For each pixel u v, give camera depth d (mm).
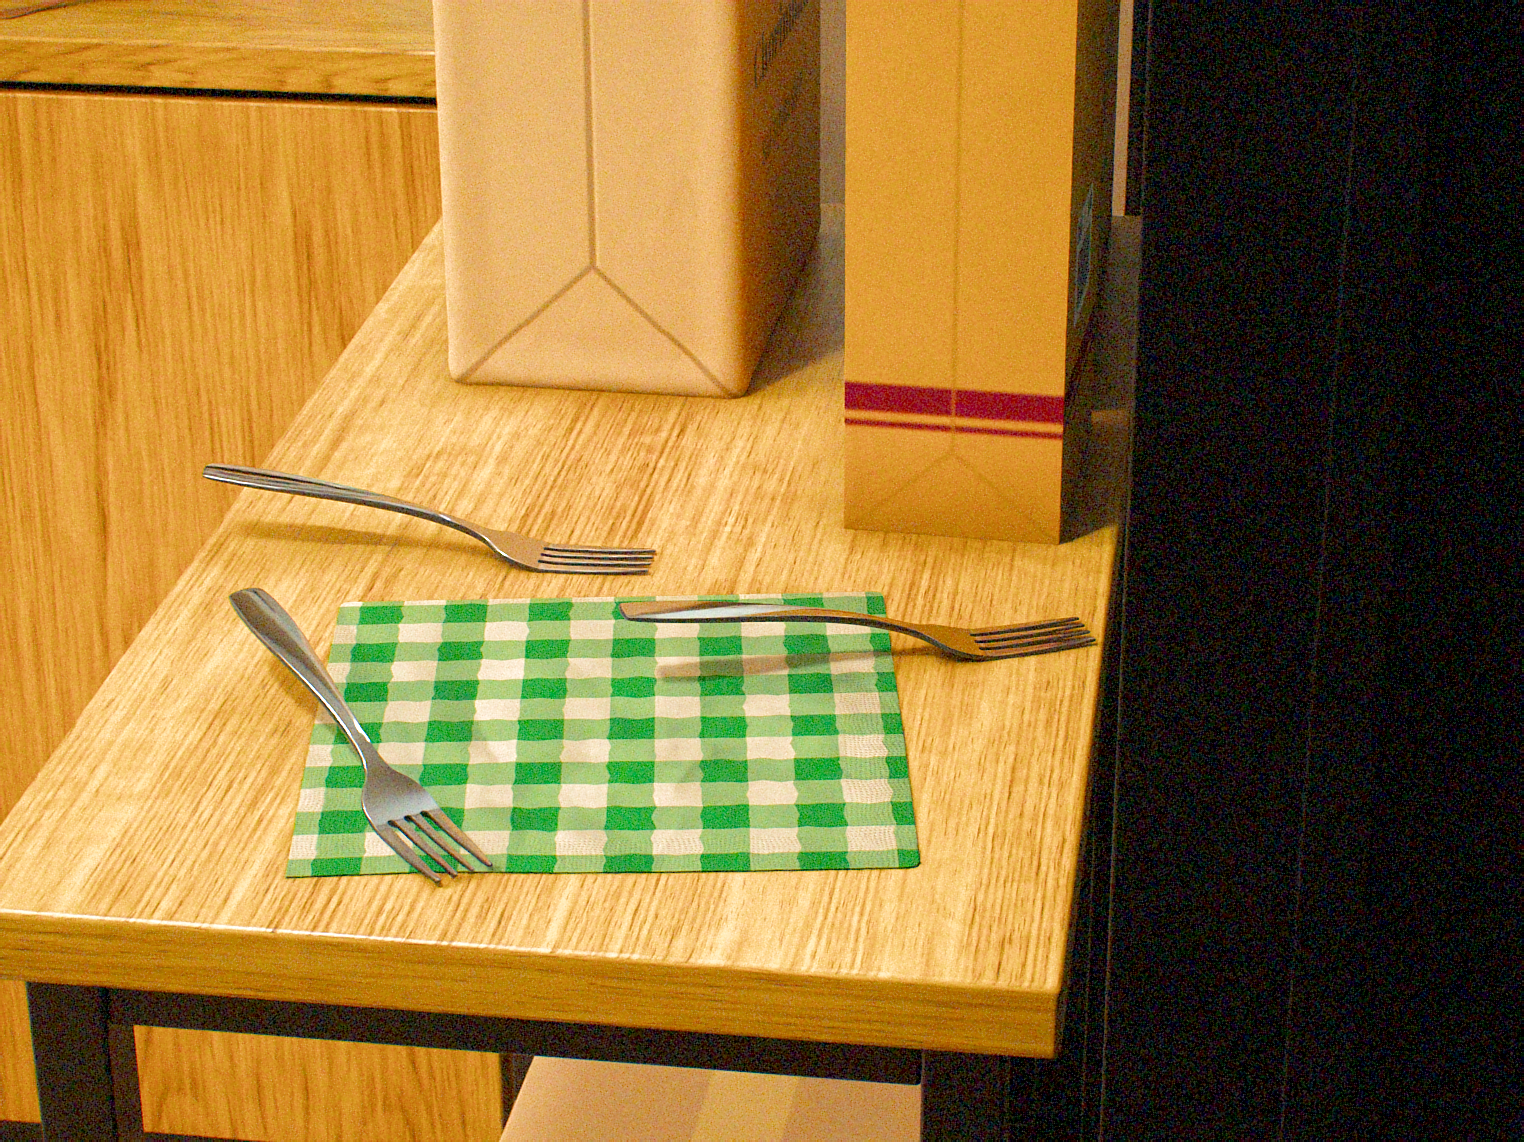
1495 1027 986
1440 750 951
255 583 1435
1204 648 949
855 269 1432
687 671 1355
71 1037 1230
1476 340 899
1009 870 1209
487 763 1284
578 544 1471
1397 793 959
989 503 1465
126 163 2098
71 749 1298
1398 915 975
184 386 2157
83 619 2241
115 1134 1246
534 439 1580
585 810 1250
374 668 1359
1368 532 914
